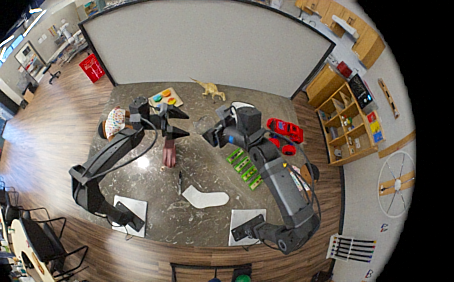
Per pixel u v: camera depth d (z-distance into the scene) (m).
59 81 2.135
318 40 0.332
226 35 0.509
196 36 0.536
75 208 1.276
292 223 0.216
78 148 1.532
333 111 1.532
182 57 0.680
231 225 0.600
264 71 0.691
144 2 0.324
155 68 0.767
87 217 0.603
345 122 1.076
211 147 0.735
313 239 1.130
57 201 1.279
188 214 0.630
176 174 0.691
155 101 0.807
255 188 0.651
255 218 0.598
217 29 0.482
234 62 0.676
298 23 0.305
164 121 0.475
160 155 0.722
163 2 0.338
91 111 1.721
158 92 0.856
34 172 1.390
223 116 0.395
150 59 0.692
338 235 0.997
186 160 0.714
